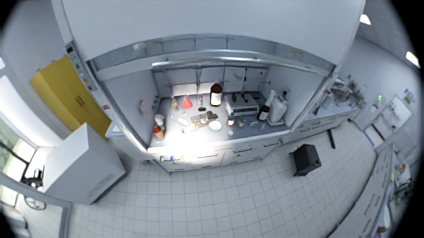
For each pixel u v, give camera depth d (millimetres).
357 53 1370
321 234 574
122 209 1050
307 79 674
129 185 1327
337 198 854
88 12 140
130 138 662
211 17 255
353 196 706
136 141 698
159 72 1073
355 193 719
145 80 904
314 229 681
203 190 1358
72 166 629
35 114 507
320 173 1285
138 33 254
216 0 214
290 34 288
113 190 1222
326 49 308
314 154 1177
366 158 1079
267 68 1208
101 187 1030
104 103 419
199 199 1269
